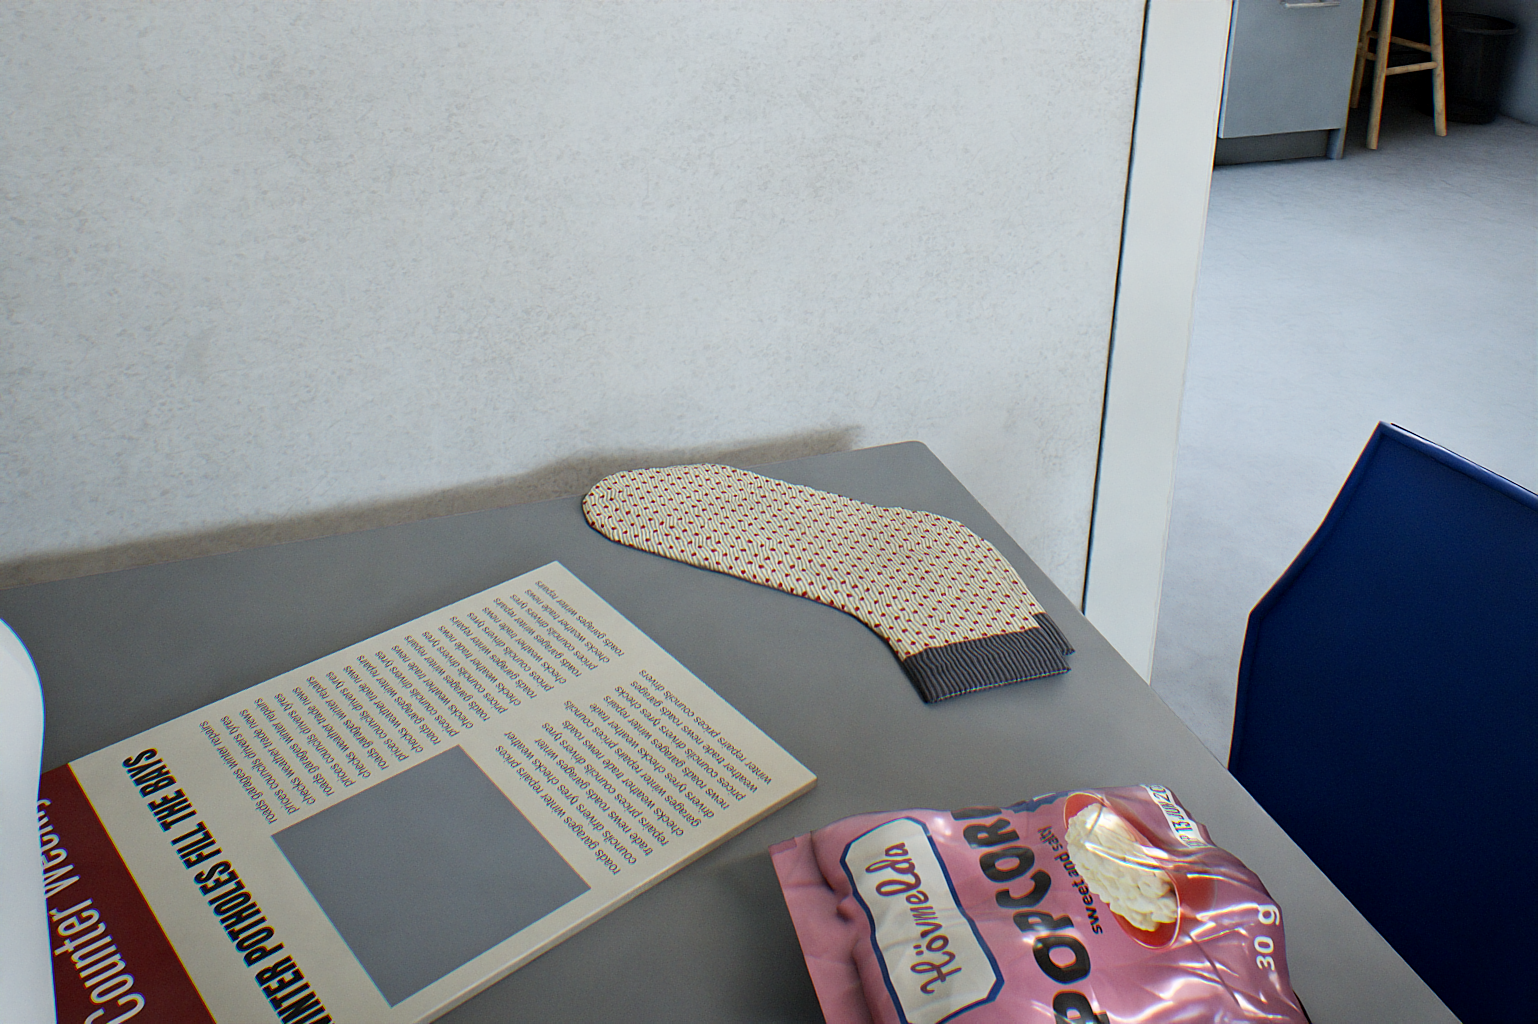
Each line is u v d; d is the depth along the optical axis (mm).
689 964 535
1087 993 483
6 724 325
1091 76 960
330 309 809
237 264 785
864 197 919
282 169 781
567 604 729
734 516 809
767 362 922
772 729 657
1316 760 842
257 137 772
